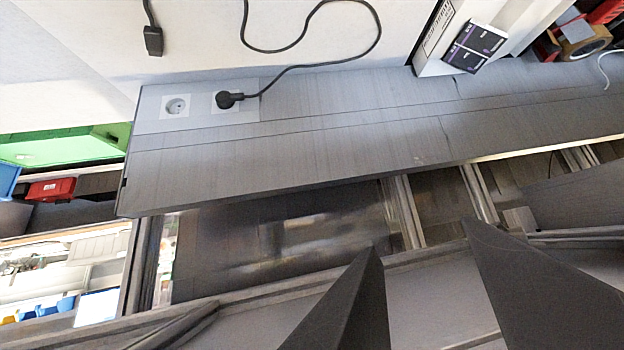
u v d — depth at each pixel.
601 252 0.420
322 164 0.541
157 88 0.574
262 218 0.792
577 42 0.669
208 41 0.497
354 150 0.565
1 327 2.669
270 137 0.554
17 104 0.568
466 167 0.774
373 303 0.052
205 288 0.698
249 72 0.602
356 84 0.647
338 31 0.537
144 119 0.538
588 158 0.841
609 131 0.679
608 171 0.322
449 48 0.660
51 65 0.491
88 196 3.094
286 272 0.738
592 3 0.611
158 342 0.329
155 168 0.497
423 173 0.929
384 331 0.052
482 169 0.965
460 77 0.701
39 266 2.778
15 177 1.705
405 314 0.319
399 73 0.680
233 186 0.499
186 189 0.486
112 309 2.696
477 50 0.605
